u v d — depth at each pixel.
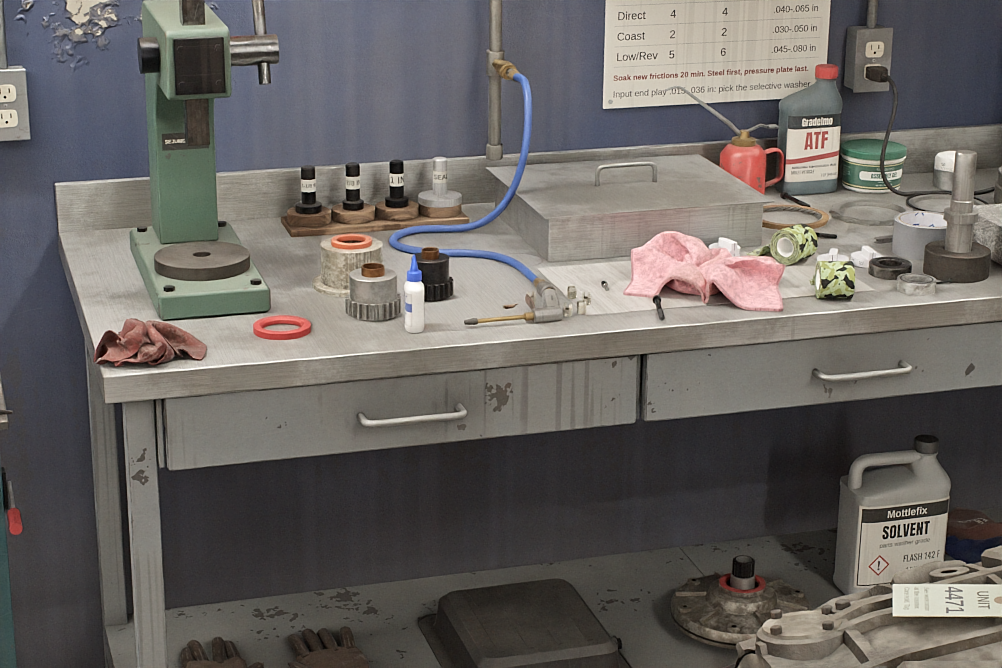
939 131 3.647
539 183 3.259
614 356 2.812
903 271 3.032
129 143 3.246
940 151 3.660
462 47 3.356
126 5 3.174
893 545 3.500
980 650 1.481
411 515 3.606
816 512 3.854
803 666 1.503
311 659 3.270
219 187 3.293
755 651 1.540
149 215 3.275
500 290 2.967
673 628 3.428
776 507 3.824
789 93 3.550
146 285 2.942
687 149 3.514
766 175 3.574
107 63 3.195
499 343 2.752
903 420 3.845
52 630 3.477
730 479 3.775
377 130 3.359
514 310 2.878
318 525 3.559
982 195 3.512
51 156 3.216
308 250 3.155
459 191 3.416
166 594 3.517
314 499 3.541
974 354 2.998
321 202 3.352
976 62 3.644
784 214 3.381
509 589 3.418
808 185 3.495
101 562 3.377
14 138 3.142
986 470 3.938
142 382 2.622
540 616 3.322
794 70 3.539
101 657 3.520
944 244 3.076
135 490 2.710
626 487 3.716
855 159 3.500
